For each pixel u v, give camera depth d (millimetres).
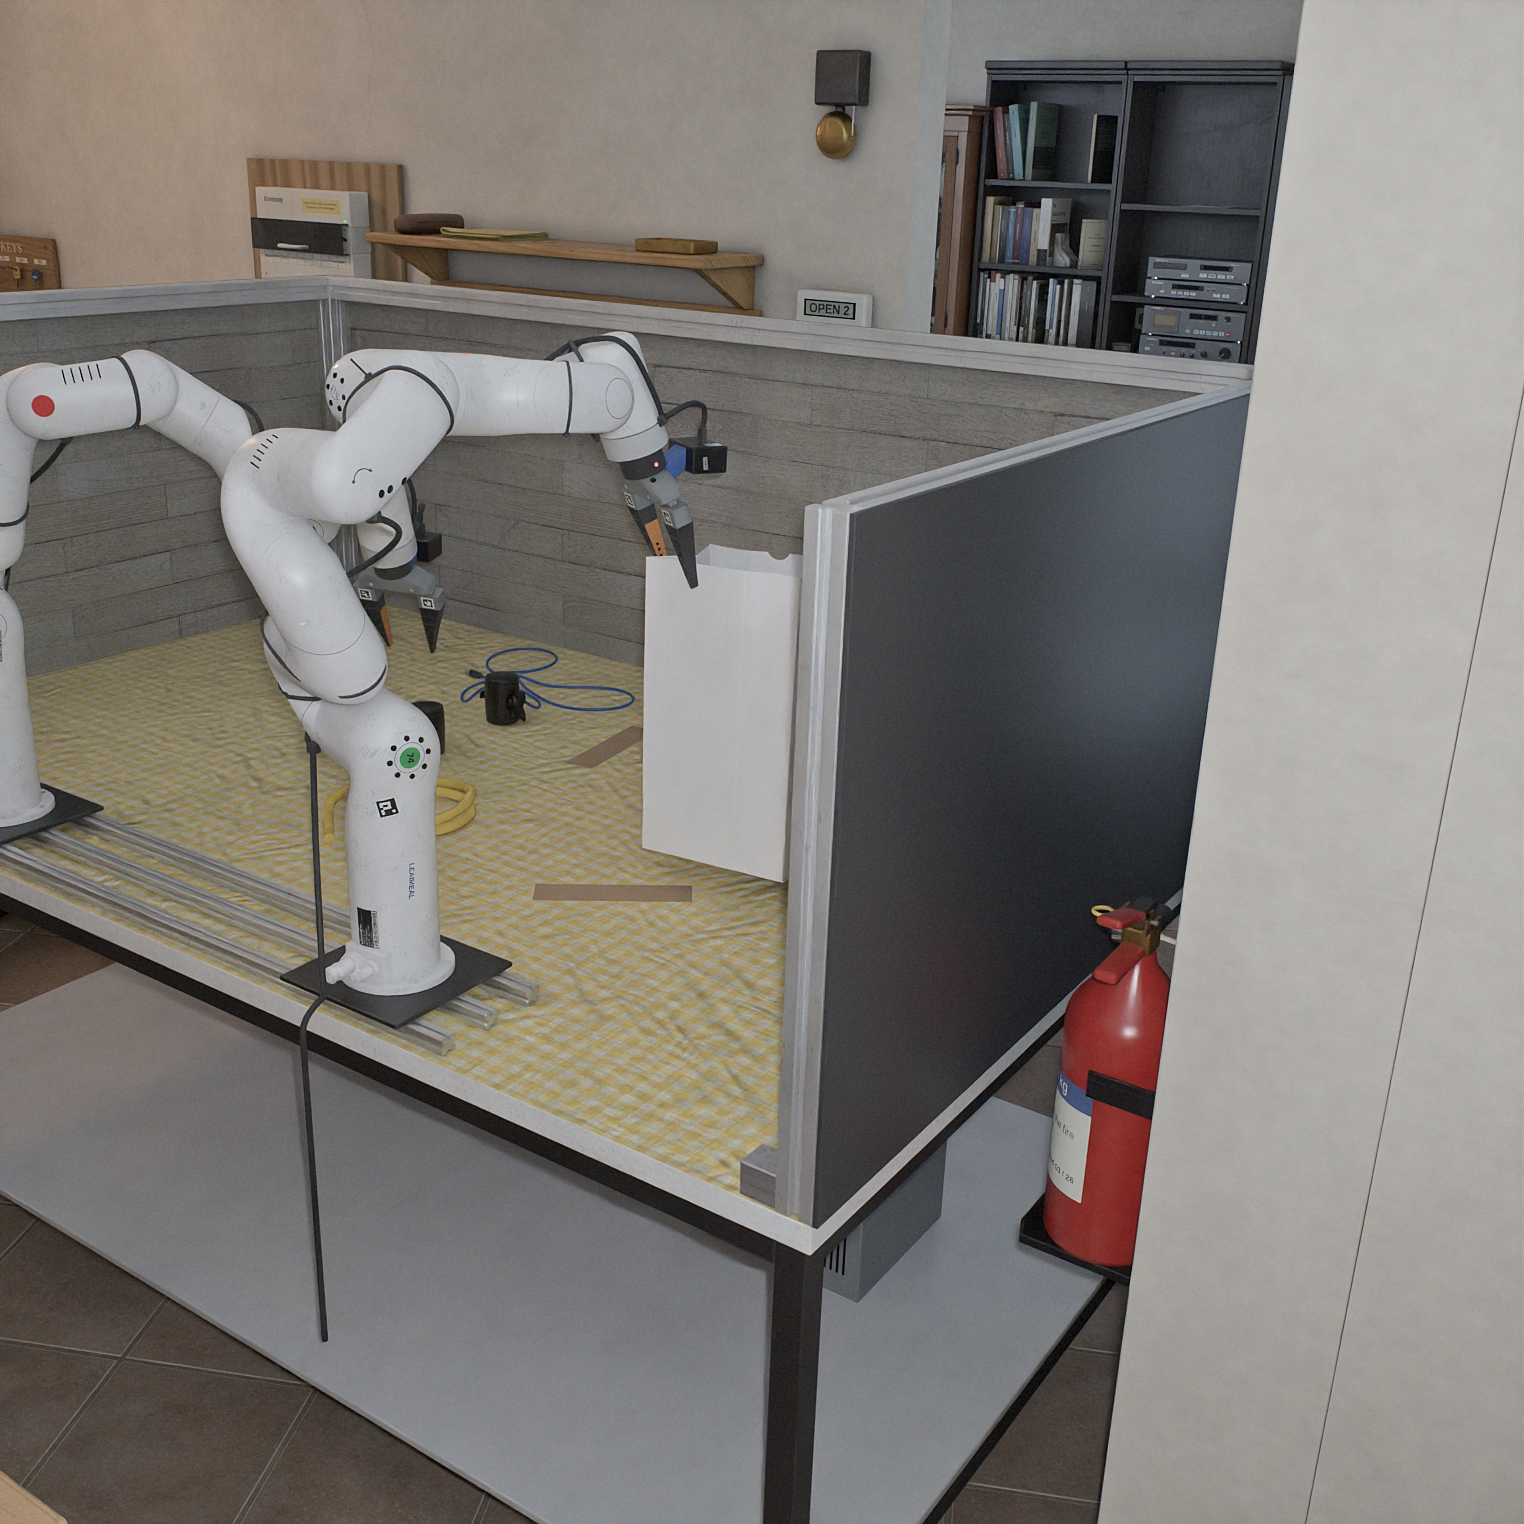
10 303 2588
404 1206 2402
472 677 2885
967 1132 2631
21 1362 2397
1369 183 1208
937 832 1462
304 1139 2555
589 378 1726
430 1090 1711
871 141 2877
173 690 2766
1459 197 1177
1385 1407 1477
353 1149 2533
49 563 2789
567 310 2809
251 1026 2872
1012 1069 1805
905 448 2546
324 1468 2225
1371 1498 1511
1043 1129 2646
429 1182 2460
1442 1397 1443
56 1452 2237
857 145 2894
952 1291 2262
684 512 1891
